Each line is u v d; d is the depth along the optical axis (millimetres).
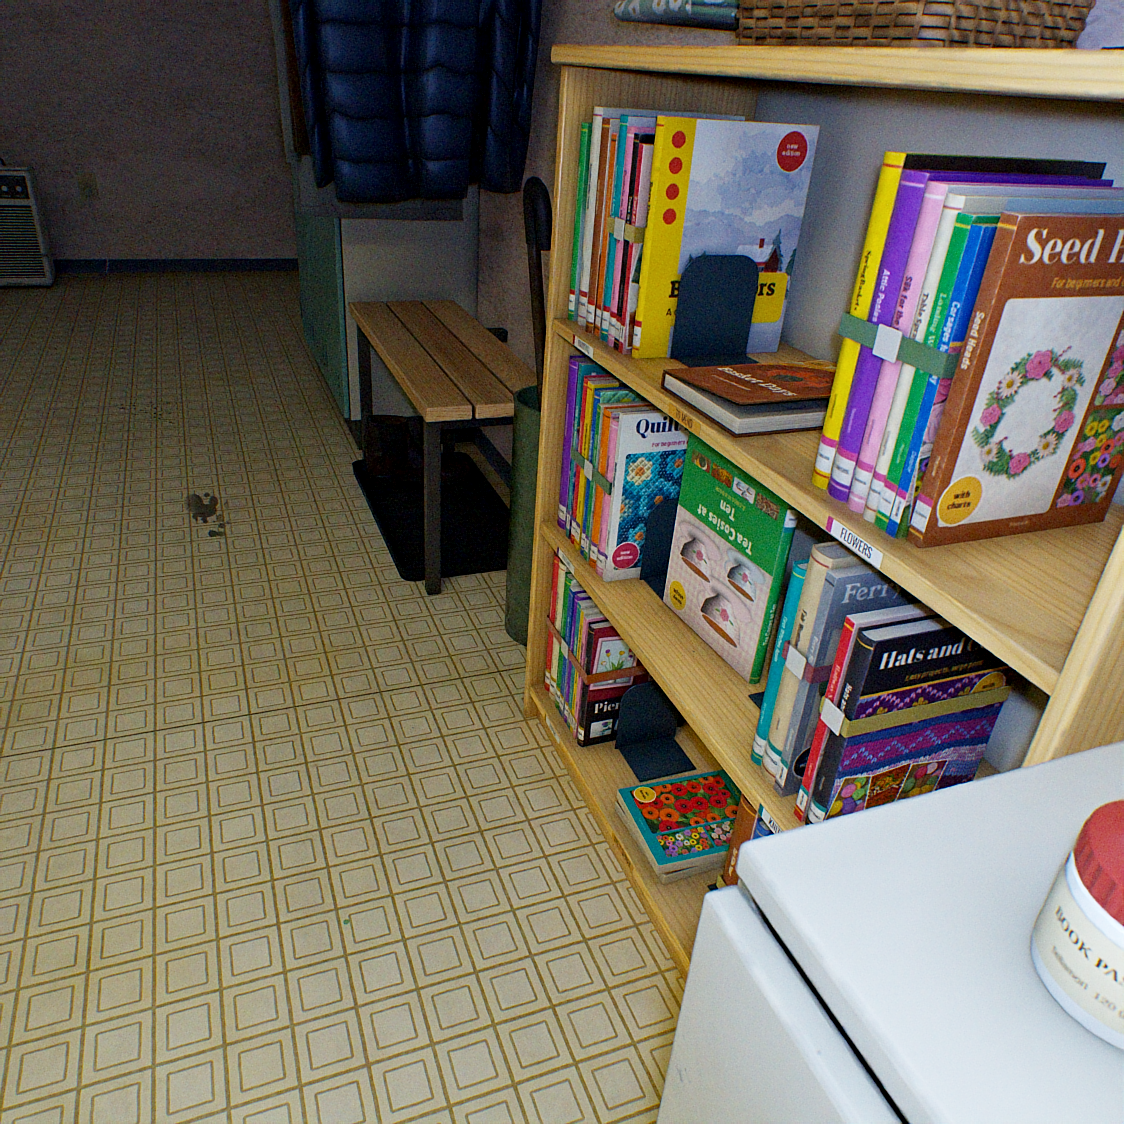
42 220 4043
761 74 729
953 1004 329
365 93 1715
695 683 1067
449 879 1286
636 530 1241
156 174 4323
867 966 341
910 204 648
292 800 1402
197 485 2377
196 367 3239
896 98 982
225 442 2646
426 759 1504
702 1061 420
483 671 1732
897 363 682
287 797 1407
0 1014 1068
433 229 2423
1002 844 402
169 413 2818
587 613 1354
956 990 335
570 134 1148
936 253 630
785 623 863
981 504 693
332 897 1246
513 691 1682
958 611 623
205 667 1686
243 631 1798
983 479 680
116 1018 1072
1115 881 302
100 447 2554
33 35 3909
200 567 2006
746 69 746
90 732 1509
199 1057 1038
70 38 3960
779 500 966
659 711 1439
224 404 2925
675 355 1114
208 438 2664
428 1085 1026
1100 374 671
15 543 2047
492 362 1992
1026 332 623
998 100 862
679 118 980
